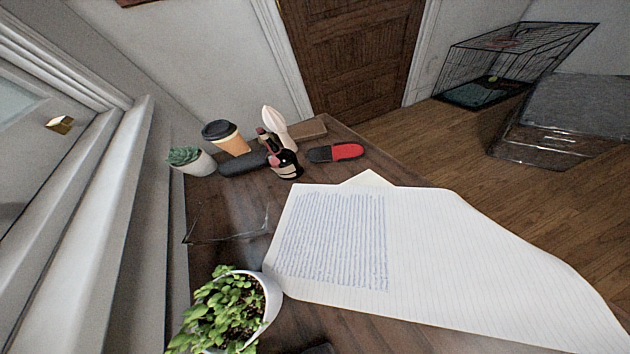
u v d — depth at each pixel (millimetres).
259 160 412
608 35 1234
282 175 378
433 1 1070
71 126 357
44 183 265
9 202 220
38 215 217
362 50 1150
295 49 980
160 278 262
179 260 329
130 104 503
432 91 1772
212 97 997
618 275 728
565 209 924
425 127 1534
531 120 949
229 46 851
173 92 903
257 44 890
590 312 193
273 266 272
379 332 210
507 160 1179
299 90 1170
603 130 834
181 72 853
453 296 219
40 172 267
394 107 1748
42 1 484
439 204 300
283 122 368
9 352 139
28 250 183
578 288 206
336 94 1340
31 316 155
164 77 842
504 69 1778
